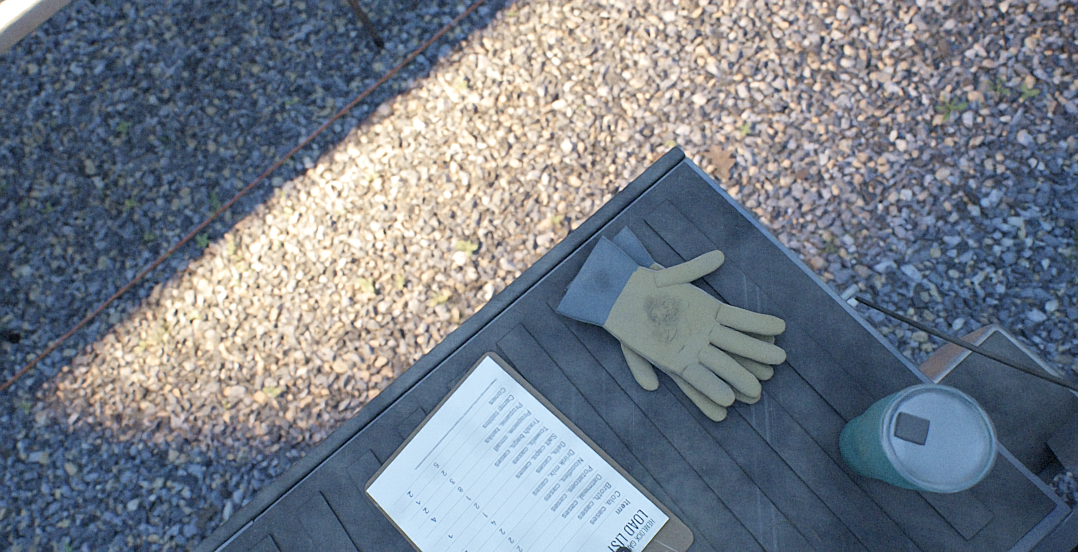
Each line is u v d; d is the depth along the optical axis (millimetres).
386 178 1869
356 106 1961
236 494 1662
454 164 1827
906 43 1697
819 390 710
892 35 1710
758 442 709
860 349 718
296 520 777
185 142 2042
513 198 1774
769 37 1770
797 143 1676
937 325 1479
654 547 691
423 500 748
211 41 2156
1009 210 1526
